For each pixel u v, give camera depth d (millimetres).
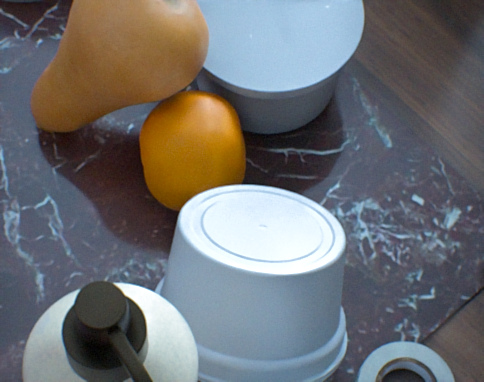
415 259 668
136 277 660
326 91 685
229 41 662
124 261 664
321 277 572
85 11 611
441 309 655
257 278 561
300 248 581
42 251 666
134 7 604
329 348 594
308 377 589
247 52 659
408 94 718
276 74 653
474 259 669
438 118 711
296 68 655
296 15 671
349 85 718
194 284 575
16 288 655
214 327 575
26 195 681
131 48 604
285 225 597
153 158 638
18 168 688
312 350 588
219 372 579
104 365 472
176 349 504
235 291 565
